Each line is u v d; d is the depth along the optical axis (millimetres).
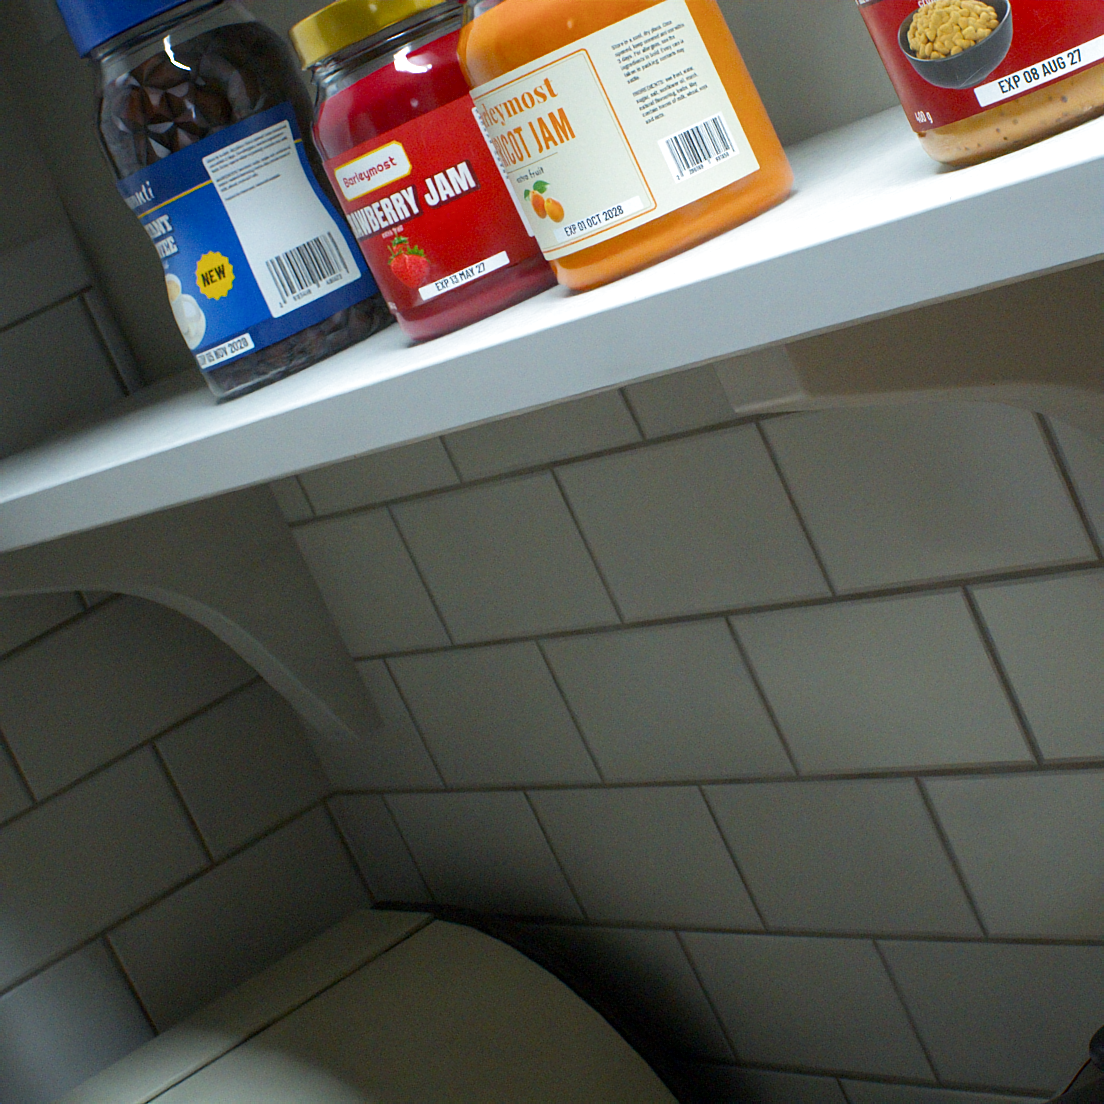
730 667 1123
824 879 1139
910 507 985
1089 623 936
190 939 1425
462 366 723
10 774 1380
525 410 709
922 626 1011
